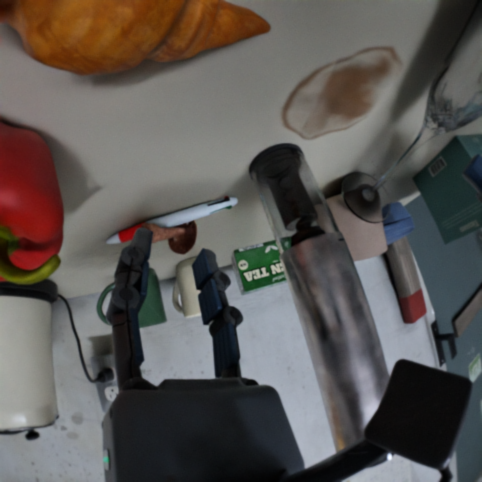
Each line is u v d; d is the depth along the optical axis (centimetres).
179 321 43.9
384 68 9.9
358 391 9.9
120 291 10.0
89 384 34.8
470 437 37.3
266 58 8.9
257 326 46.2
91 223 17.9
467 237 75.4
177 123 11.5
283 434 7.0
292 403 40.4
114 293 9.7
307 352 45.5
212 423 6.2
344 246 13.2
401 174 27.1
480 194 11.4
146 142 12.0
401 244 54.9
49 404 19.1
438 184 24.5
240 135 13.9
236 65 9.0
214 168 16.5
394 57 9.1
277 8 6.5
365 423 9.1
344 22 7.2
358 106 13.1
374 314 51.7
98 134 10.2
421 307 50.5
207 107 11.0
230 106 11.4
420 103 13.3
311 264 12.8
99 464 27.5
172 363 40.3
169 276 44.1
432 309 54.9
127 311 9.6
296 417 39.2
